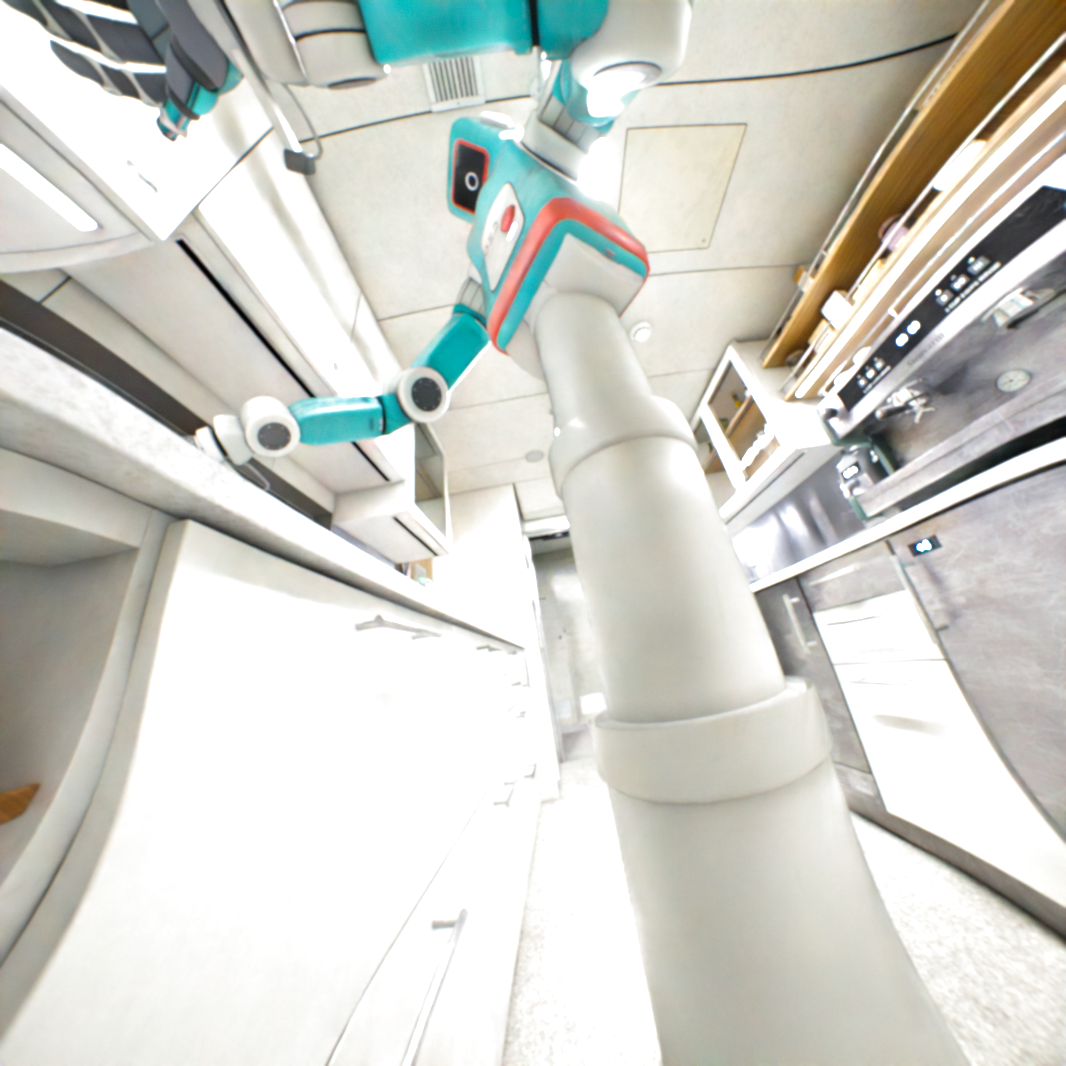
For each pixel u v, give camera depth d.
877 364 0.801
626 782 0.156
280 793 0.218
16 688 0.146
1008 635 0.546
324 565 0.330
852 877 0.118
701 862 0.127
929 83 0.728
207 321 0.648
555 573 4.327
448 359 0.499
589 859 1.151
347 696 0.330
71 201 0.360
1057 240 0.475
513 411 1.951
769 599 1.341
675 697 0.161
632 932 0.761
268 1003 0.171
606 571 0.203
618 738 0.164
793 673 1.239
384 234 1.027
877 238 1.008
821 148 0.929
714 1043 0.108
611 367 0.261
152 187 0.401
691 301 1.453
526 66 0.712
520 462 2.446
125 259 0.509
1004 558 0.539
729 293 1.432
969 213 0.765
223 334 0.685
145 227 0.395
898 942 0.115
